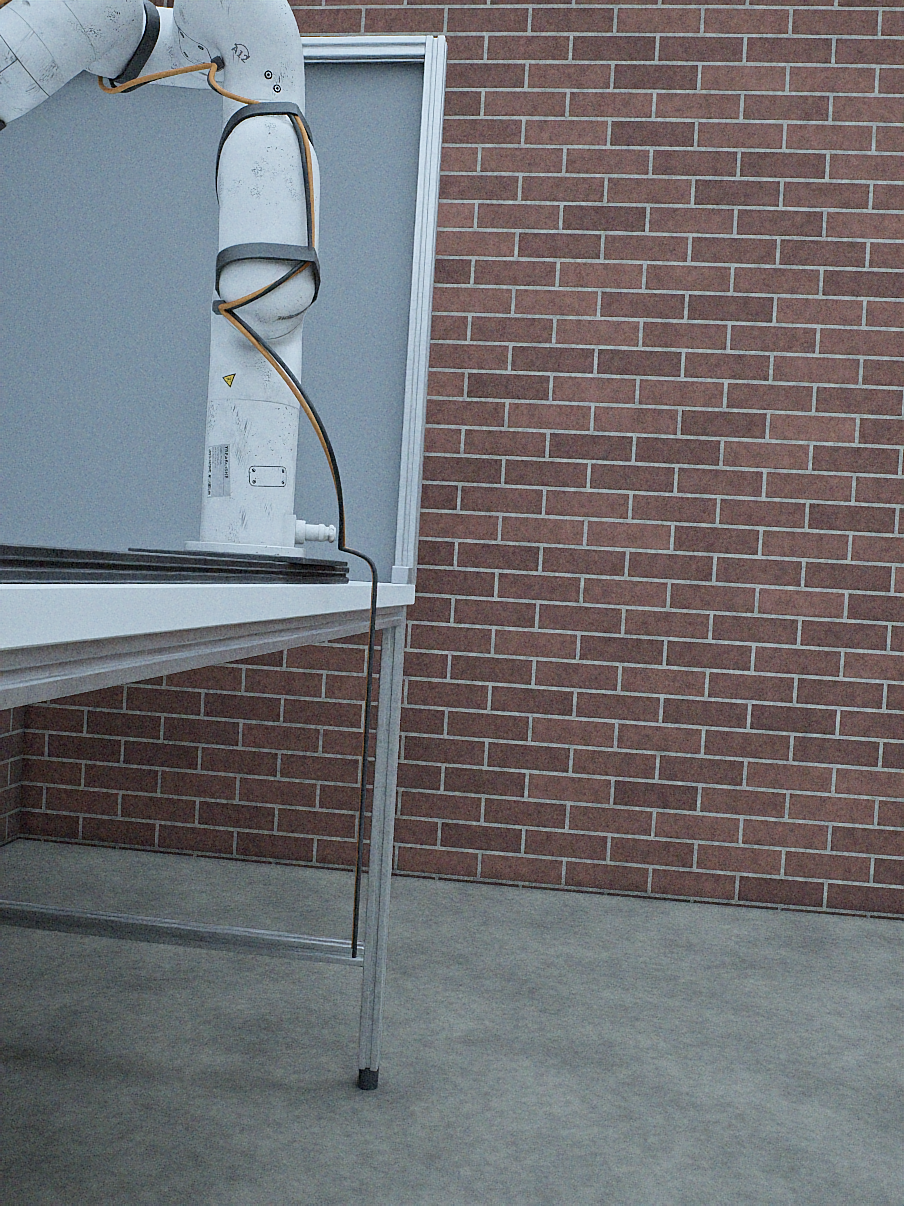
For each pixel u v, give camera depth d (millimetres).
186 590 715
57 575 563
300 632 1071
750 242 2688
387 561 1662
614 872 2755
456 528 2789
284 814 2856
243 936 1660
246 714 2864
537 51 2743
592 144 2731
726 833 2719
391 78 1650
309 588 1030
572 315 2744
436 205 1633
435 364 2788
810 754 2691
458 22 2766
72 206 1723
